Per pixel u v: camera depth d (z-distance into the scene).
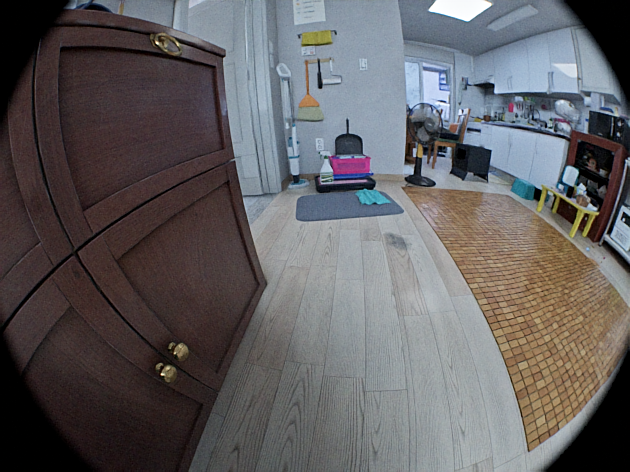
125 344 0.140
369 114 1.559
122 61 0.105
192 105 0.269
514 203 1.254
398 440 0.230
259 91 1.229
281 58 1.372
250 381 0.390
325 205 1.329
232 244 0.452
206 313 0.337
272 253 0.905
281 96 1.575
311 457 0.217
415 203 1.310
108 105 0.115
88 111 0.090
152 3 0.191
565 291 0.376
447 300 0.569
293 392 0.369
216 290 0.379
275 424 0.290
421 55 2.320
